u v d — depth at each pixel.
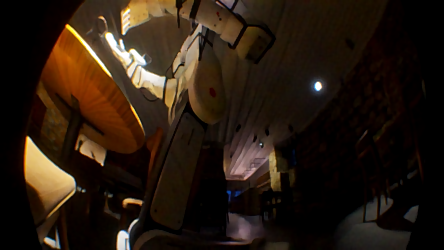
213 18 0.307
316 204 1.551
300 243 1.062
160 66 2.427
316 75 2.393
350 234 0.562
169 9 0.274
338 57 1.801
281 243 0.340
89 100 0.249
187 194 0.297
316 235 1.084
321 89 2.674
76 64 0.127
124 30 0.274
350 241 0.463
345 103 2.113
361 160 0.788
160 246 0.171
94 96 0.240
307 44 1.861
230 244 0.308
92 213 0.766
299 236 1.322
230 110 3.695
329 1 1.027
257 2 1.479
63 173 0.091
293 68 2.366
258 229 2.438
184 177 0.304
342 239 0.597
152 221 0.212
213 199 2.344
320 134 3.289
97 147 0.806
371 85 1.161
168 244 0.185
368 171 0.643
